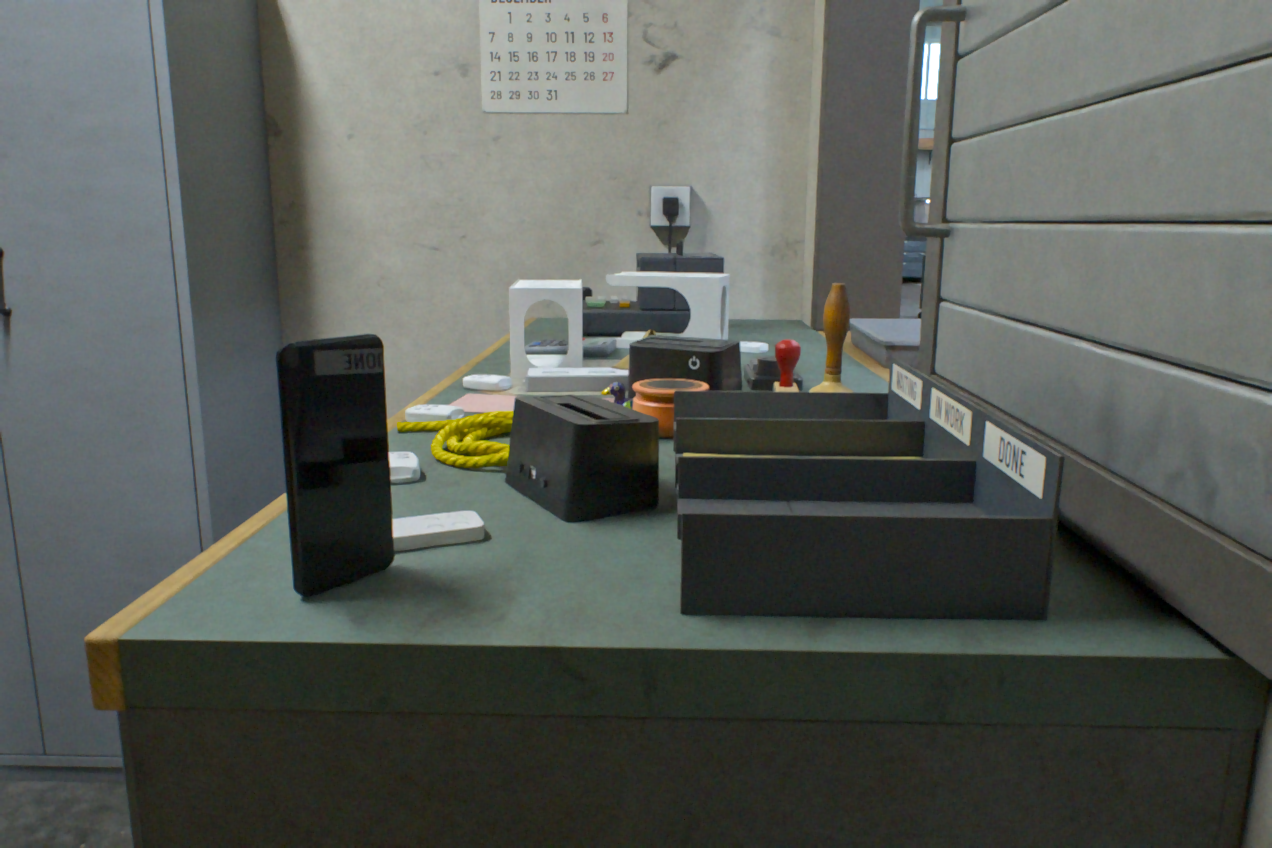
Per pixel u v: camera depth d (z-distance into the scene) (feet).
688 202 6.514
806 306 6.596
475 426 3.013
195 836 1.656
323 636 1.591
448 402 3.644
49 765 6.283
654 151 6.620
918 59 2.824
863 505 2.022
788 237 6.719
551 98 6.557
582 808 1.623
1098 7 1.962
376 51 6.529
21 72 5.346
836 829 1.618
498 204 6.726
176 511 5.879
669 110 6.559
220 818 1.647
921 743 1.580
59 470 5.843
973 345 2.726
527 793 1.620
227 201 6.056
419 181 6.707
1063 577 1.877
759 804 1.612
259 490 6.588
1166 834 1.603
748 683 1.565
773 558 1.659
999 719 1.567
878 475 2.041
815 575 1.664
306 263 6.853
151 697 1.601
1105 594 1.792
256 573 1.872
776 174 6.630
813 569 1.662
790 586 1.670
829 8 5.728
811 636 1.602
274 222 6.797
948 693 1.559
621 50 6.478
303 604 1.723
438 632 1.609
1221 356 1.516
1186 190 1.623
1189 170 1.615
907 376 2.602
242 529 2.133
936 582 1.661
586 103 6.558
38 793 6.203
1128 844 1.609
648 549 2.023
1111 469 1.887
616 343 5.251
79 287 5.597
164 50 5.299
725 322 5.328
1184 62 1.634
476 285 6.852
